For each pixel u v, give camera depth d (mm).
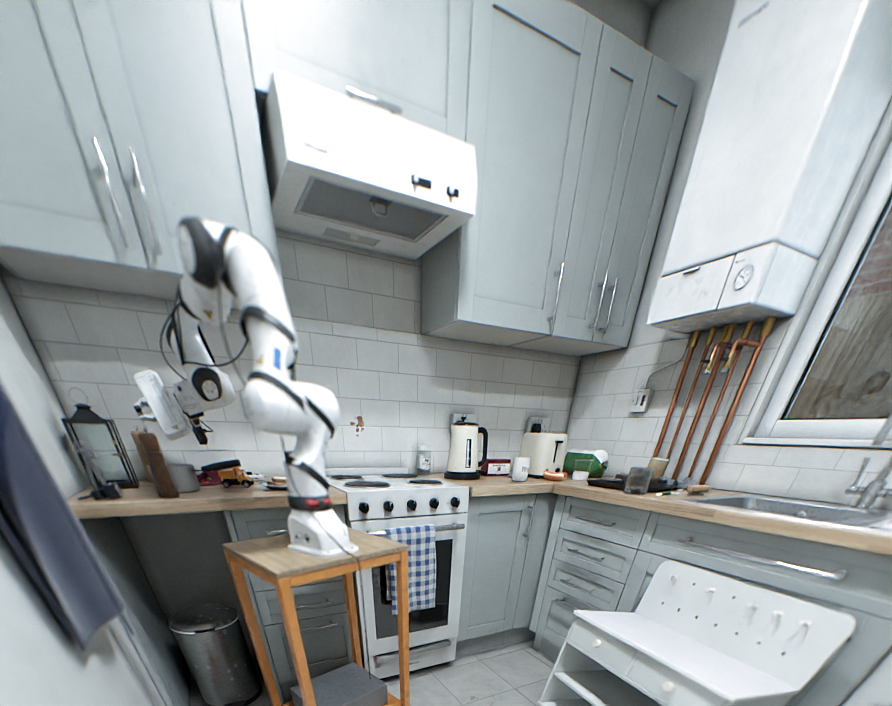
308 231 1296
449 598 1793
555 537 1817
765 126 1072
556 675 1473
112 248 982
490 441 2048
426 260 1478
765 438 1447
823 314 1281
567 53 1169
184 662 1921
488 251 1351
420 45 1033
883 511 1190
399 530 1426
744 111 1100
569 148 1291
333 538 993
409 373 1700
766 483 1486
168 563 1685
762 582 1144
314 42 955
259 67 935
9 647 646
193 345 1109
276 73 891
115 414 1354
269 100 953
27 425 977
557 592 1902
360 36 981
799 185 1056
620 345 1767
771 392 1435
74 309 1189
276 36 926
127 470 1252
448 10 1022
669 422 1731
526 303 1497
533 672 2061
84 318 1207
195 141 955
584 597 1759
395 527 1425
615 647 1207
